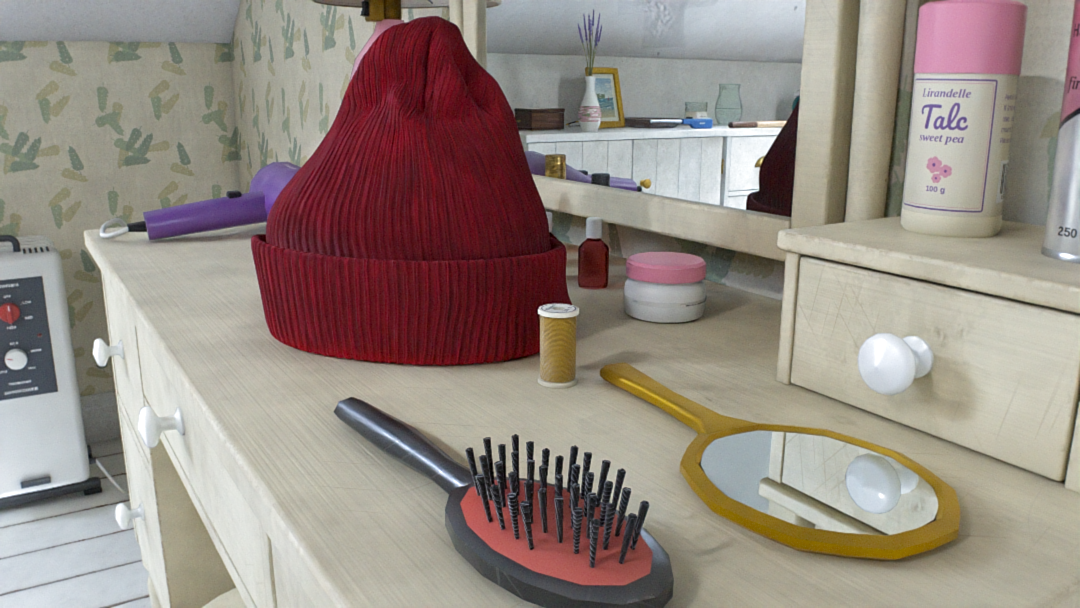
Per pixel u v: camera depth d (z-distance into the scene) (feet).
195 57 7.402
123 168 7.280
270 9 6.384
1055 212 1.395
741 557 1.082
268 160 6.919
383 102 1.852
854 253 1.517
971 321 1.357
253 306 2.299
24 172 6.880
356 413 1.427
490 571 1.002
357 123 1.862
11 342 5.751
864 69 1.811
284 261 1.854
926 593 1.000
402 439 1.322
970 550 1.094
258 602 1.629
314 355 1.885
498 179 1.859
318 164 1.883
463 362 1.813
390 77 1.845
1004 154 1.564
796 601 0.987
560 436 1.458
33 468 5.992
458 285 1.777
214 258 2.935
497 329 1.827
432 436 1.455
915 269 1.417
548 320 1.666
